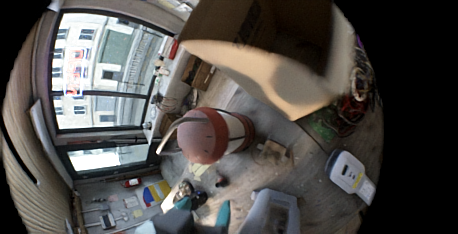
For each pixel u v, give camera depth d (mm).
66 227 370
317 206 109
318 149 132
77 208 890
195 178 412
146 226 92
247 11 90
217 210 338
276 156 188
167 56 989
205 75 1332
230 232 291
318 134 133
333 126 88
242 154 276
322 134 120
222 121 140
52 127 622
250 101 251
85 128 1089
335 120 90
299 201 151
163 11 681
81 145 1067
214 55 84
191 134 150
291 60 154
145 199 1963
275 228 102
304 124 158
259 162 241
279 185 198
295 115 105
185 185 419
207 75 1351
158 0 486
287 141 190
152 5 571
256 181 245
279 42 162
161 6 602
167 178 2490
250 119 249
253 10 90
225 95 1300
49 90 443
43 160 468
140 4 503
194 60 1356
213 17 83
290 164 183
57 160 744
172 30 913
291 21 90
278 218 121
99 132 1256
